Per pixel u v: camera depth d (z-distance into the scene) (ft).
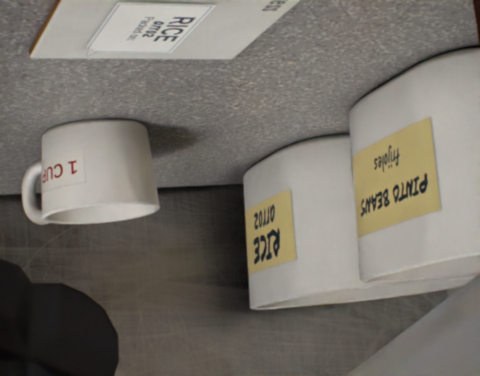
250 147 2.913
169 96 2.277
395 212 2.267
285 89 2.324
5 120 2.325
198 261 3.456
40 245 3.294
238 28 1.801
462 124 2.092
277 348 3.487
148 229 3.422
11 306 0.300
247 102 2.404
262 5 1.696
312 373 3.511
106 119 2.400
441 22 1.951
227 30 1.805
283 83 2.271
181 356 3.373
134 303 3.357
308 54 2.071
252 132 2.725
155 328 3.363
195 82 2.188
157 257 3.413
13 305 0.301
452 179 2.091
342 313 3.590
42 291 0.317
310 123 2.692
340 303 3.595
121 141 2.397
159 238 3.428
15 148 2.610
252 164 3.167
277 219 2.939
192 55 1.929
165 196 3.463
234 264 3.496
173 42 1.825
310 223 2.812
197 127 2.600
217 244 3.490
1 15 1.662
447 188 2.097
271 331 3.492
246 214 3.204
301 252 2.820
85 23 1.689
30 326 0.307
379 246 2.342
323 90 2.368
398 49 2.102
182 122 2.530
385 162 2.313
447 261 2.670
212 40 1.852
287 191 2.889
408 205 2.212
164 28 1.744
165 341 3.366
